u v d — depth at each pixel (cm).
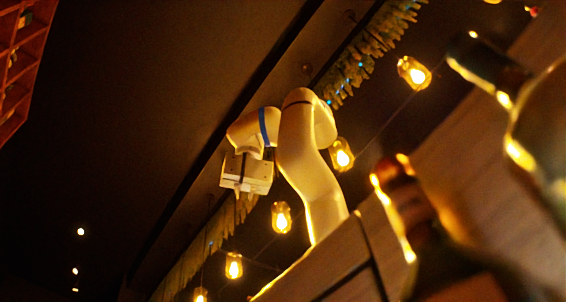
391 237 26.7
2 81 174.8
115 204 393.4
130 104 318.8
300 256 496.2
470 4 299.9
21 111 243.3
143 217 411.7
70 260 453.0
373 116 365.1
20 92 224.8
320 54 285.2
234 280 516.4
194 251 375.2
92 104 311.7
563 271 13.9
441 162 25.8
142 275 439.6
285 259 496.2
